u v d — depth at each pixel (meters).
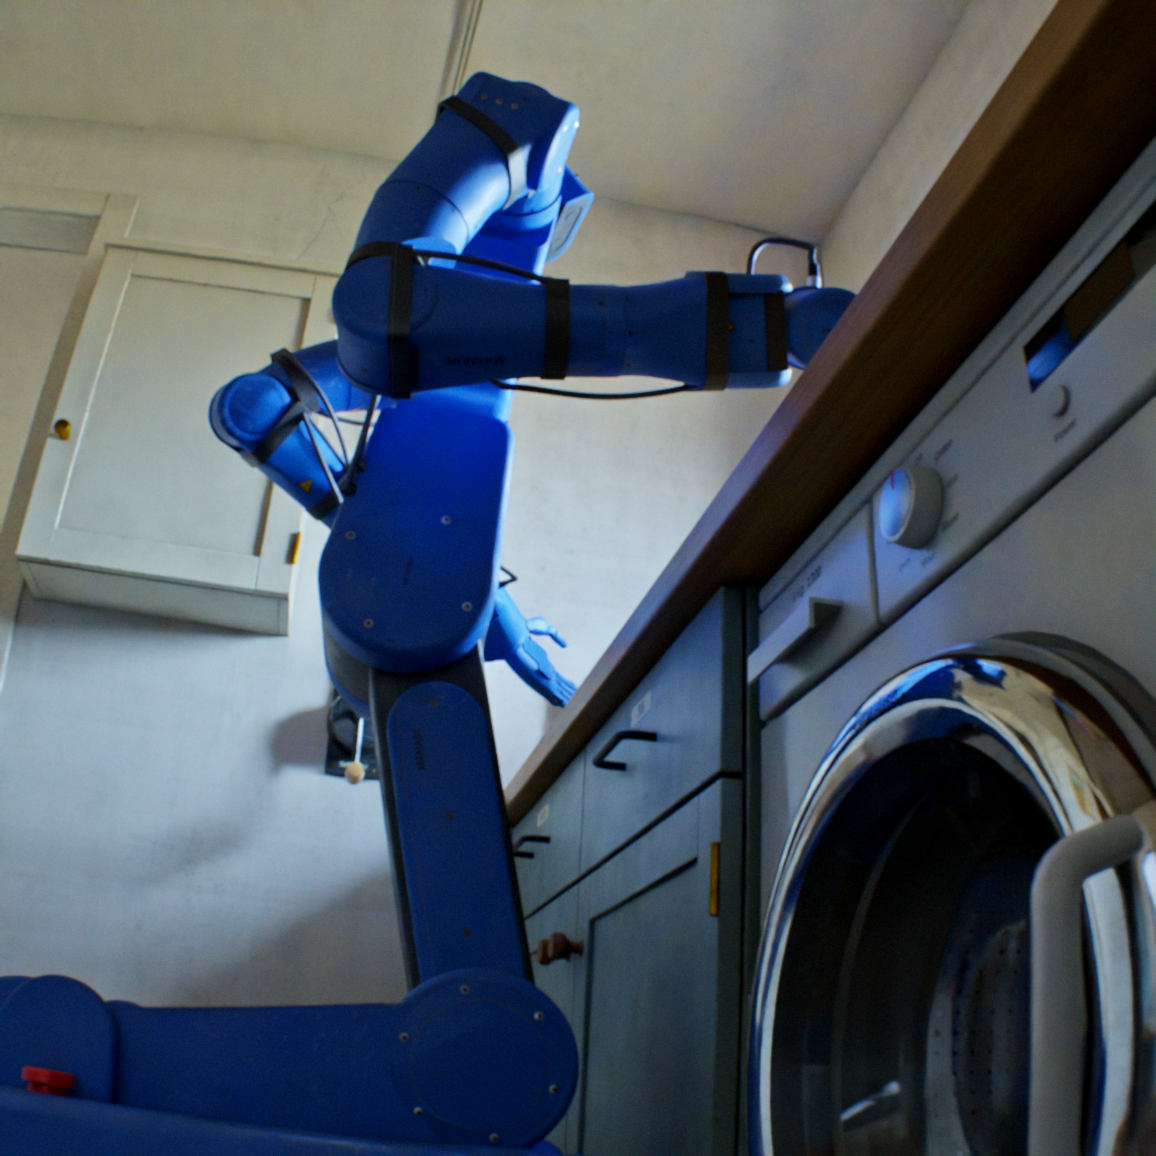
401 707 1.010
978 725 0.547
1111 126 0.529
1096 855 0.407
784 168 2.394
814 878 0.729
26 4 1.985
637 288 0.981
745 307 0.978
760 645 0.911
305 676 1.929
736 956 0.894
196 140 2.330
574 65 2.167
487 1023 0.879
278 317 1.999
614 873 1.232
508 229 1.198
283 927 1.755
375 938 1.783
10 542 1.879
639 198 2.508
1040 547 0.595
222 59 2.152
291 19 2.064
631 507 2.204
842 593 0.835
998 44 1.825
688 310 0.968
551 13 2.049
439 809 0.979
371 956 1.770
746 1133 0.725
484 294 0.950
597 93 2.233
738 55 2.119
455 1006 0.881
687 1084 0.923
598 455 2.233
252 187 2.310
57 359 2.036
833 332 0.759
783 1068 0.723
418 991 0.882
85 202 2.189
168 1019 0.837
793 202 2.487
